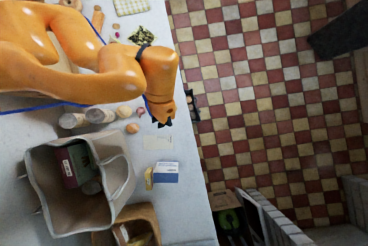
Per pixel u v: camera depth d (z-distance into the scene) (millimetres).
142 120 709
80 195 623
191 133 714
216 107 1483
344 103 1495
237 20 1441
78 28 388
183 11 1432
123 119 708
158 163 673
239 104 1484
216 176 1520
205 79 1468
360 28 1098
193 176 725
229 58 1459
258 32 1449
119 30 686
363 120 1502
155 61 269
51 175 511
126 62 248
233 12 1437
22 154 483
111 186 485
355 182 1407
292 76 1475
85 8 680
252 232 1431
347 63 1475
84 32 394
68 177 509
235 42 1452
